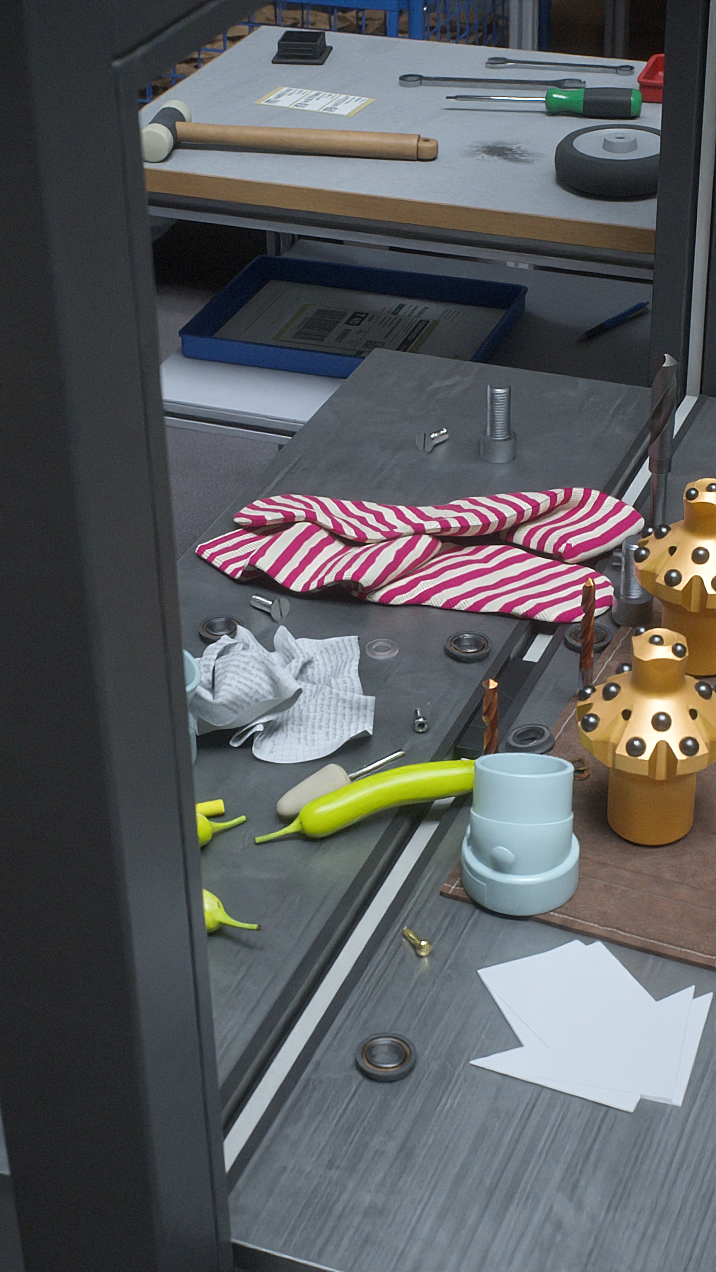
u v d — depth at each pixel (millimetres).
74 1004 941
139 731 879
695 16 1772
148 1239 1006
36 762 875
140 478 838
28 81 715
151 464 847
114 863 888
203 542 1728
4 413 789
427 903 1339
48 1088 978
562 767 1332
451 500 1777
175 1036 975
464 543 1716
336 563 1652
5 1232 1218
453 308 2489
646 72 2311
